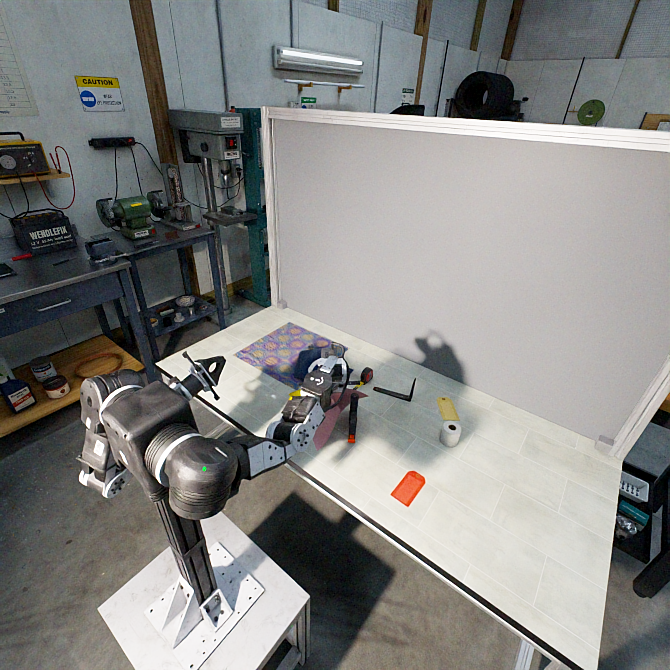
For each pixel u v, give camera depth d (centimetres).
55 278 186.9
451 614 147.5
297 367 149.9
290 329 180.0
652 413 108.9
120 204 233.0
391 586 155.2
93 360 248.3
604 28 612.7
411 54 460.2
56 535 168.4
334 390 103.3
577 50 642.3
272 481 195.4
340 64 369.4
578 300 112.4
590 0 609.5
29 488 187.6
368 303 163.0
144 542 167.1
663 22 571.6
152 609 105.0
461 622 145.4
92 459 79.2
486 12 596.2
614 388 116.1
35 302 181.7
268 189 167.8
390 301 155.3
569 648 78.0
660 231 94.7
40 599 147.3
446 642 139.8
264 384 145.5
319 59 346.7
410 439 124.4
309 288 182.1
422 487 109.0
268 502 185.3
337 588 154.0
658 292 99.9
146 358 242.3
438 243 132.2
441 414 134.6
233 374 150.0
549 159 102.8
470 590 87.2
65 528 171.2
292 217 170.1
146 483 65.1
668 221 93.0
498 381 139.6
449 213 125.6
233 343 168.5
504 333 130.7
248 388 143.2
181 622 96.1
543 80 676.9
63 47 207.9
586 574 90.4
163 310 291.6
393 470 113.8
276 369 153.5
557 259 111.4
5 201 211.7
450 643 139.6
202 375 104.7
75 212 240.4
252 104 312.7
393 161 130.3
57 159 206.4
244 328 179.5
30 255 196.2
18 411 205.7
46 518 174.9
